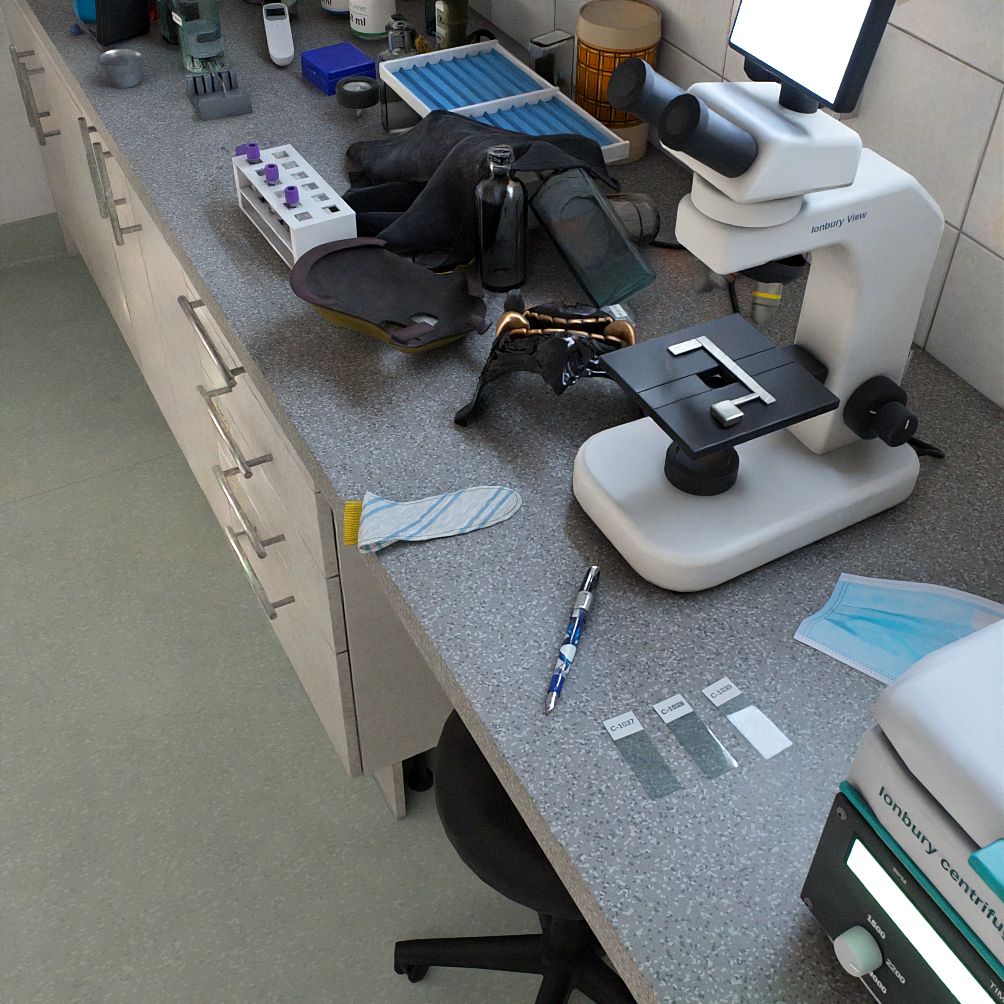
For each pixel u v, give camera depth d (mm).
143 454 2530
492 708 928
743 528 1006
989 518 1091
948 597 1003
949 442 1168
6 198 2948
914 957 680
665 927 798
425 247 1390
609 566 1041
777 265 886
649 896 815
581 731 914
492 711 926
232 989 1693
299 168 1423
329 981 1703
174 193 1507
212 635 2169
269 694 2073
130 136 1618
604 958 1733
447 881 1819
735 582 1029
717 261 865
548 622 993
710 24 1432
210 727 2021
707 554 985
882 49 1202
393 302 1315
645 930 797
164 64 1789
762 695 941
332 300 1186
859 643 978
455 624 991
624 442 1085
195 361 1832
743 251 862
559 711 927
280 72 1772
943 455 1134
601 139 1413
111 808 1905
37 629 2174
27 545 2330
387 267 1335
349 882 1816
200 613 2207
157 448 2544
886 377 1038
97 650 2140
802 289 1363
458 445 1157
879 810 673
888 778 656
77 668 2110
